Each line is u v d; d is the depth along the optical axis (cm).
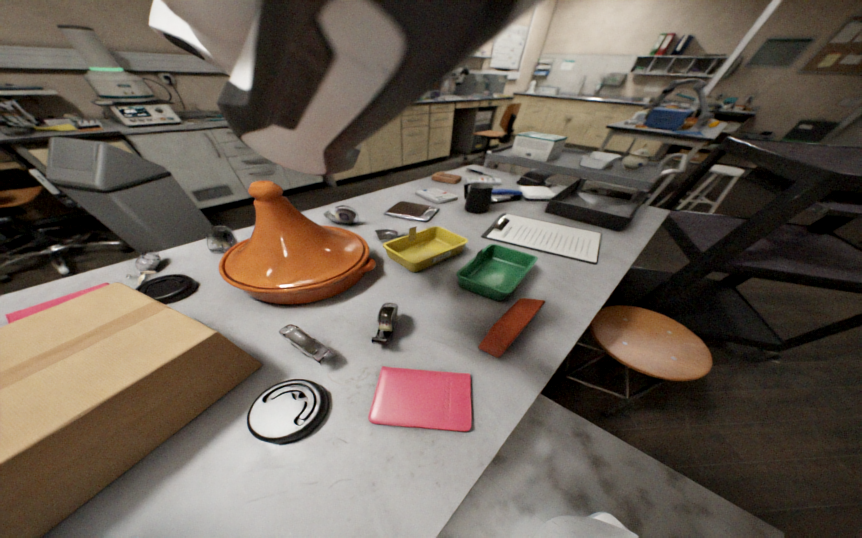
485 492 38.6
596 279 64.4
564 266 68.2
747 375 125.5
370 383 41.1
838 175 65.7
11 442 22.4
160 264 62.3
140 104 169.1
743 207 295.6
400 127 300.6
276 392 37.4
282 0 7.8
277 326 49.2
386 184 308.5
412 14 7.1
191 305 52.5
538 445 43.7
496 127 428.6
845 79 321.3
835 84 327.2
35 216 195.5
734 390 119.1
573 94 485.0
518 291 59.7
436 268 65.4
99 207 146.2
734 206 297.0
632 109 413.4
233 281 49.7
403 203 92.2
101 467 28.3
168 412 32.1
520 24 402.6
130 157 138.5
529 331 50.6
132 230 158.5
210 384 35.5
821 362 133.1
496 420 37.5
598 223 86.1
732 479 92.3
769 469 95.2
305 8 7.7
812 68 329.0
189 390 33.1
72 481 26.5
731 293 146.6
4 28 146.9
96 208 147.7
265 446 33.8
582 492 39.0
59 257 157.8
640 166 122.7
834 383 123.9
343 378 41.6
